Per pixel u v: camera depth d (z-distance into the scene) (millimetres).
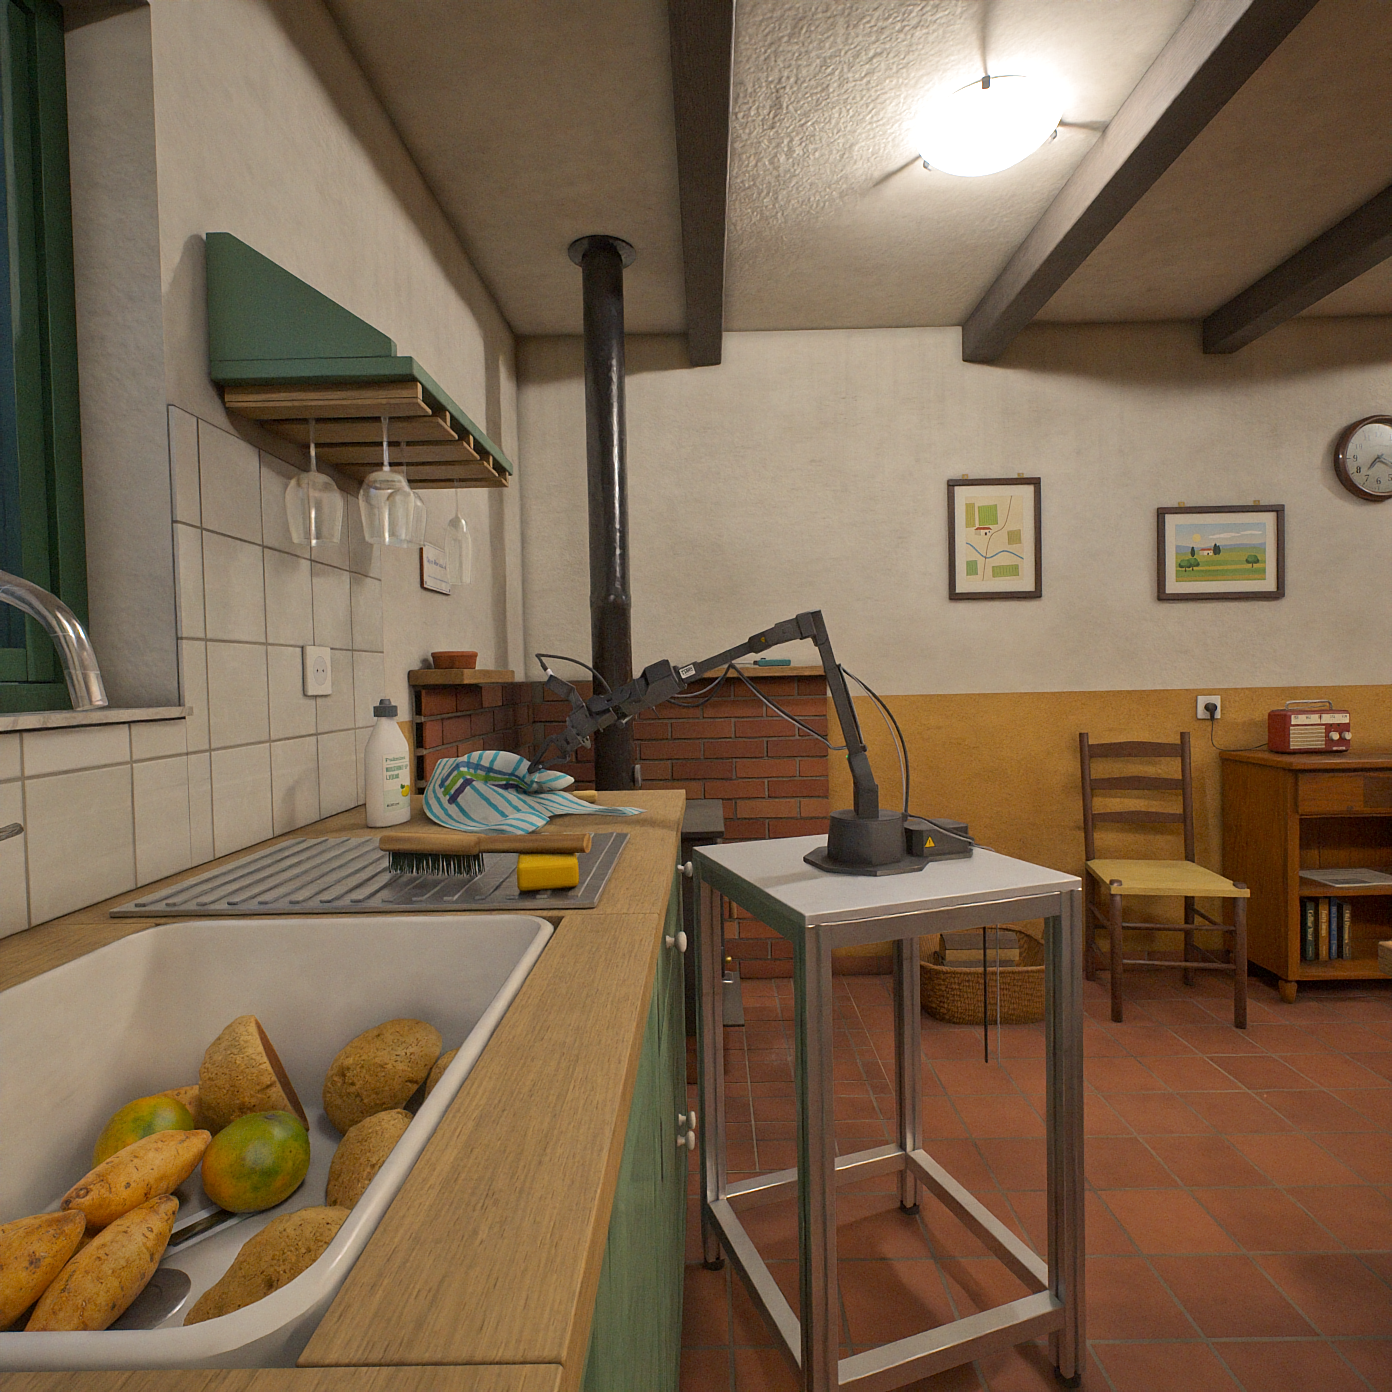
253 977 803
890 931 1153
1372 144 1982
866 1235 1637
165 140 1047
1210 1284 1488
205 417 1119
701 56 1499
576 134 1882
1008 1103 2123
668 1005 1117
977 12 1558
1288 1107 2075
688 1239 1637
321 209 1475
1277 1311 1423
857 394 2989
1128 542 2997
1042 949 2783
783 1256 1583
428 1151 410
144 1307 554
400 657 1807
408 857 951
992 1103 2125
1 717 772
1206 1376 1296
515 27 1570
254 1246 536
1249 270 2603
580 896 852
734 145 1934
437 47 1615
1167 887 2552
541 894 849
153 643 1046
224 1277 525
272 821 1251
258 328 1115
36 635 974
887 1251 1591
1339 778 2634
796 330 2984
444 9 1524
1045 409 2986
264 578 1244
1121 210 2015
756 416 2994
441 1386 273
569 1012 576
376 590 1663
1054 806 3025
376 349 1115
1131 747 2926
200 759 1078
